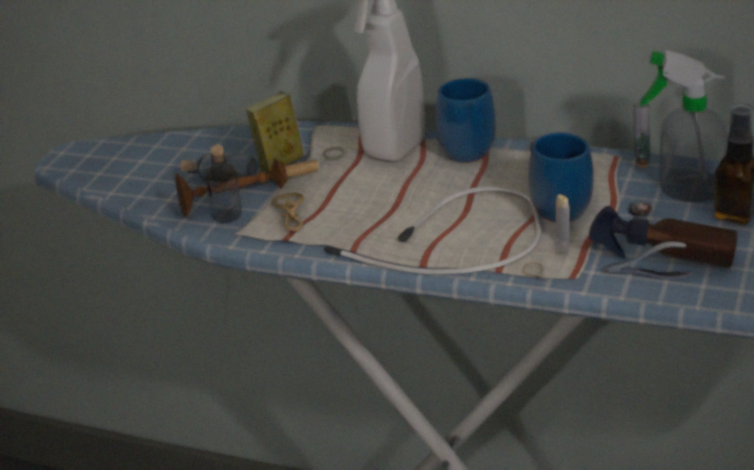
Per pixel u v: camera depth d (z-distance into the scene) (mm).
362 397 2399
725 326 1559
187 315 2441
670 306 1583
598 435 2266
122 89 2230
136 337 2514
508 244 1721
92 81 2243
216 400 2528
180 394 2553
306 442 2504
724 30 1829
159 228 1826
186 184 1814
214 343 2454
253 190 1886
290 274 1738
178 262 2383
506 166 1882
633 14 1864
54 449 2742
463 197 1824
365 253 1728
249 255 1752
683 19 1842
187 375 2520
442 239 1743
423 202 1822
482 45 1970
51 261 2490
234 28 2097
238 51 2116
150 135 2049
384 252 1727
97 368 2596
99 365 2589
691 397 2162
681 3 1831
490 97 1865
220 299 2394
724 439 2183
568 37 1917
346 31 2033
